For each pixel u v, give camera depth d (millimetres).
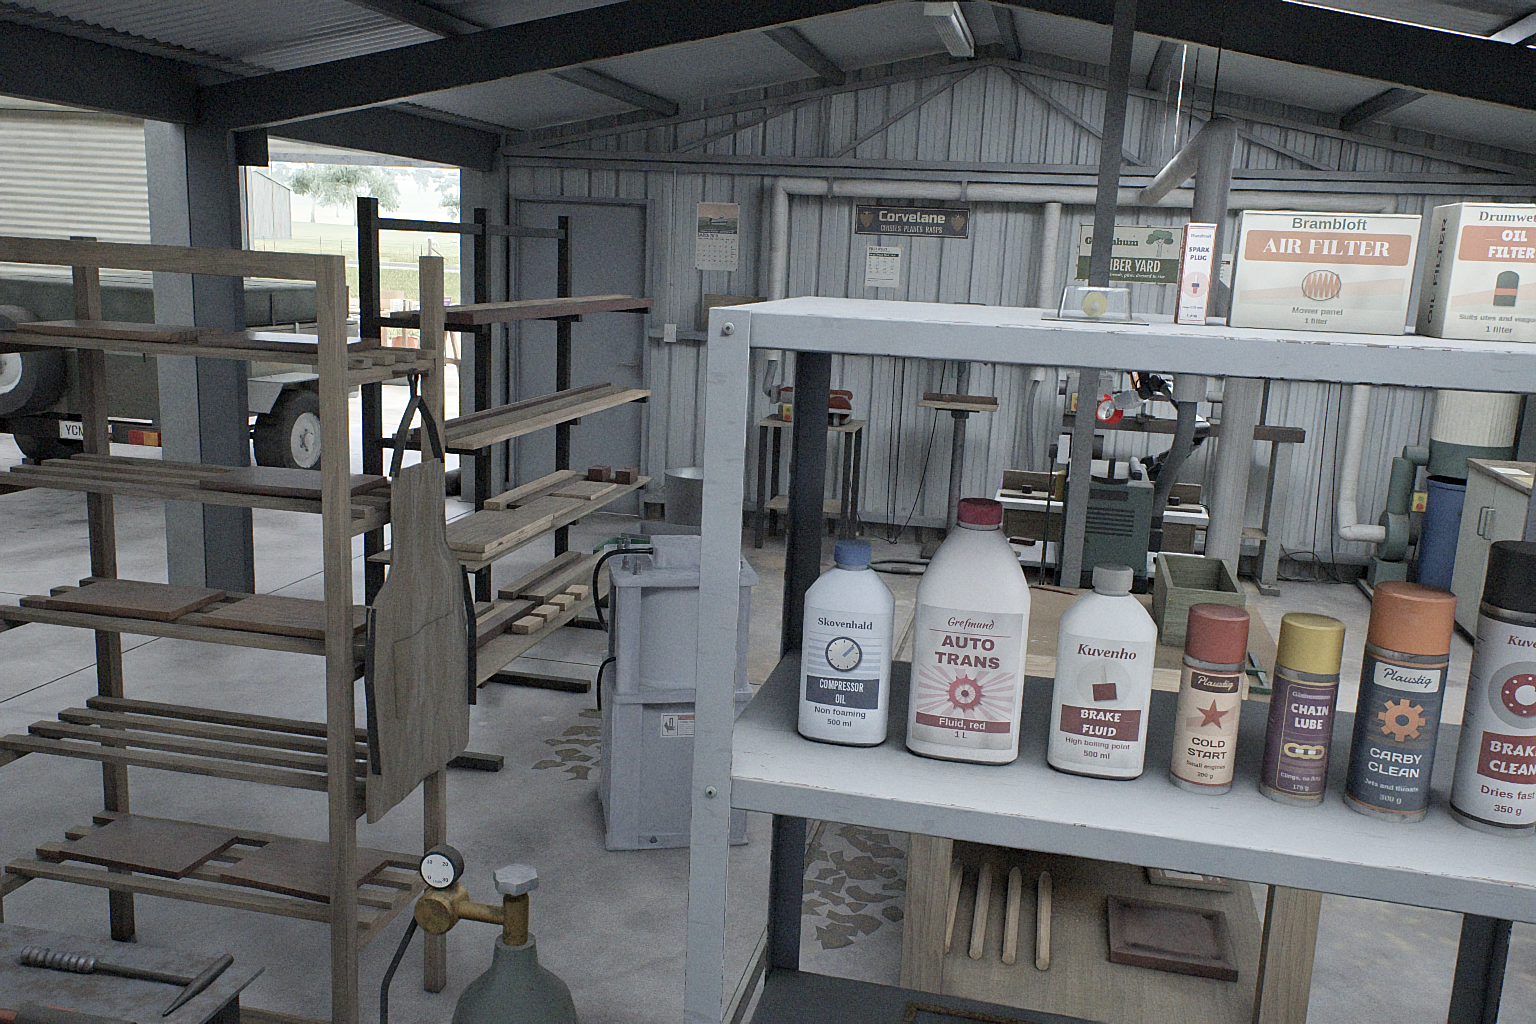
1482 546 6418
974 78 7777
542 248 8551
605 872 3805
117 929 3347
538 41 5236
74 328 2752
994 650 1191
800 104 7925
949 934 3072
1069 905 3288
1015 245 7901
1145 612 1177
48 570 6776
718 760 1163
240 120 5584
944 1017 1539
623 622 3819
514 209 8490
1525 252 1071
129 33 4966
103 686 3219
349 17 5161
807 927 3549
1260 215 1129
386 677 2674
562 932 3468
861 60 7695
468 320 4143
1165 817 1123
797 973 1616
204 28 5054
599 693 4080
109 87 5100
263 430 8790
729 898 3686
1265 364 1004
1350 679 5950
